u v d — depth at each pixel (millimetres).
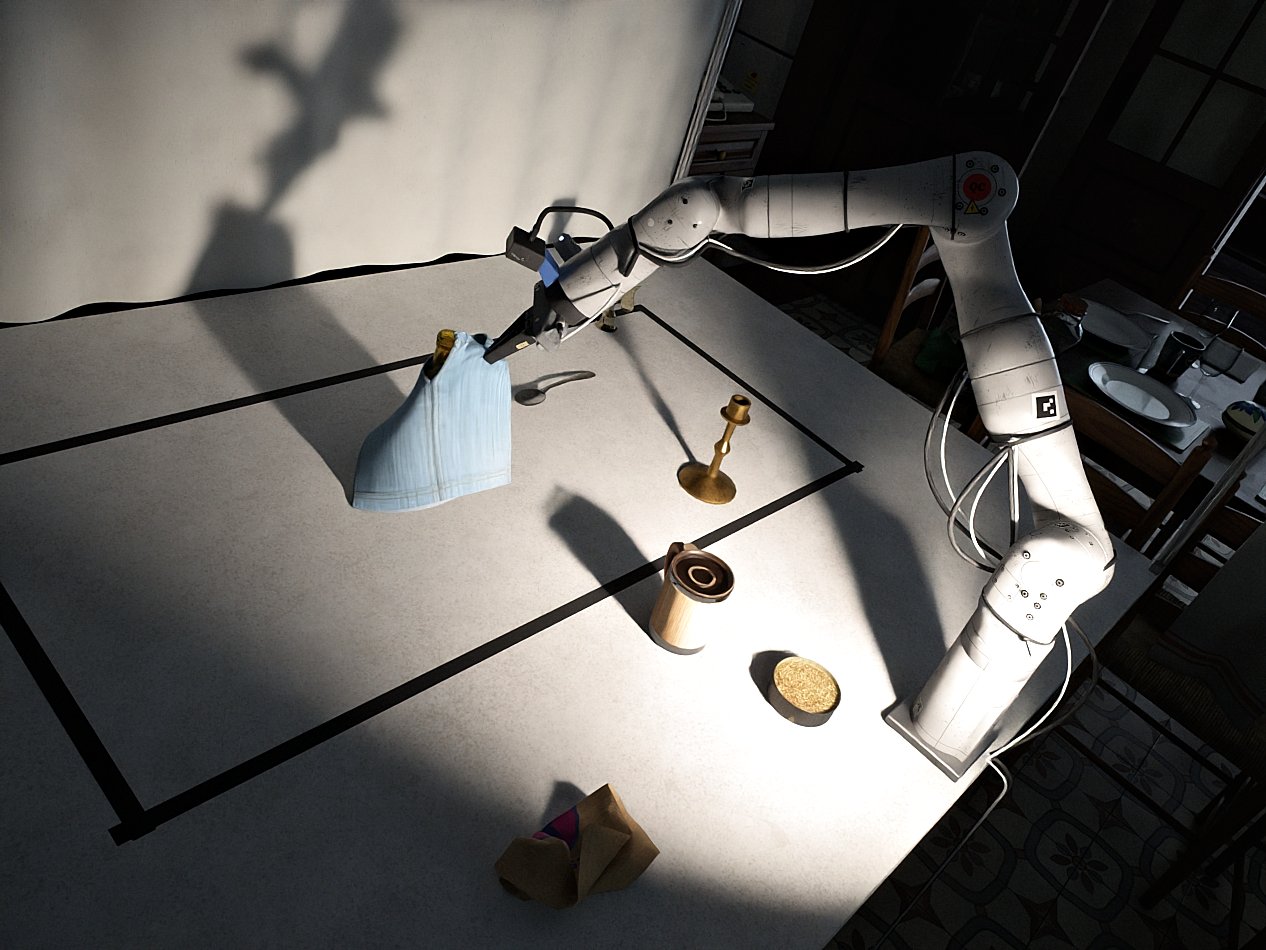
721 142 2940
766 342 1992
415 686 1069
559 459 1474
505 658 1137
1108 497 1890
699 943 927
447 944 860
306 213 1609
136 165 1361
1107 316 2533
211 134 1419
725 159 3003
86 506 1139
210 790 910
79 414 1257
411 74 1595
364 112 1584
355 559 1193
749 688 1209
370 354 1553
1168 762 2404
